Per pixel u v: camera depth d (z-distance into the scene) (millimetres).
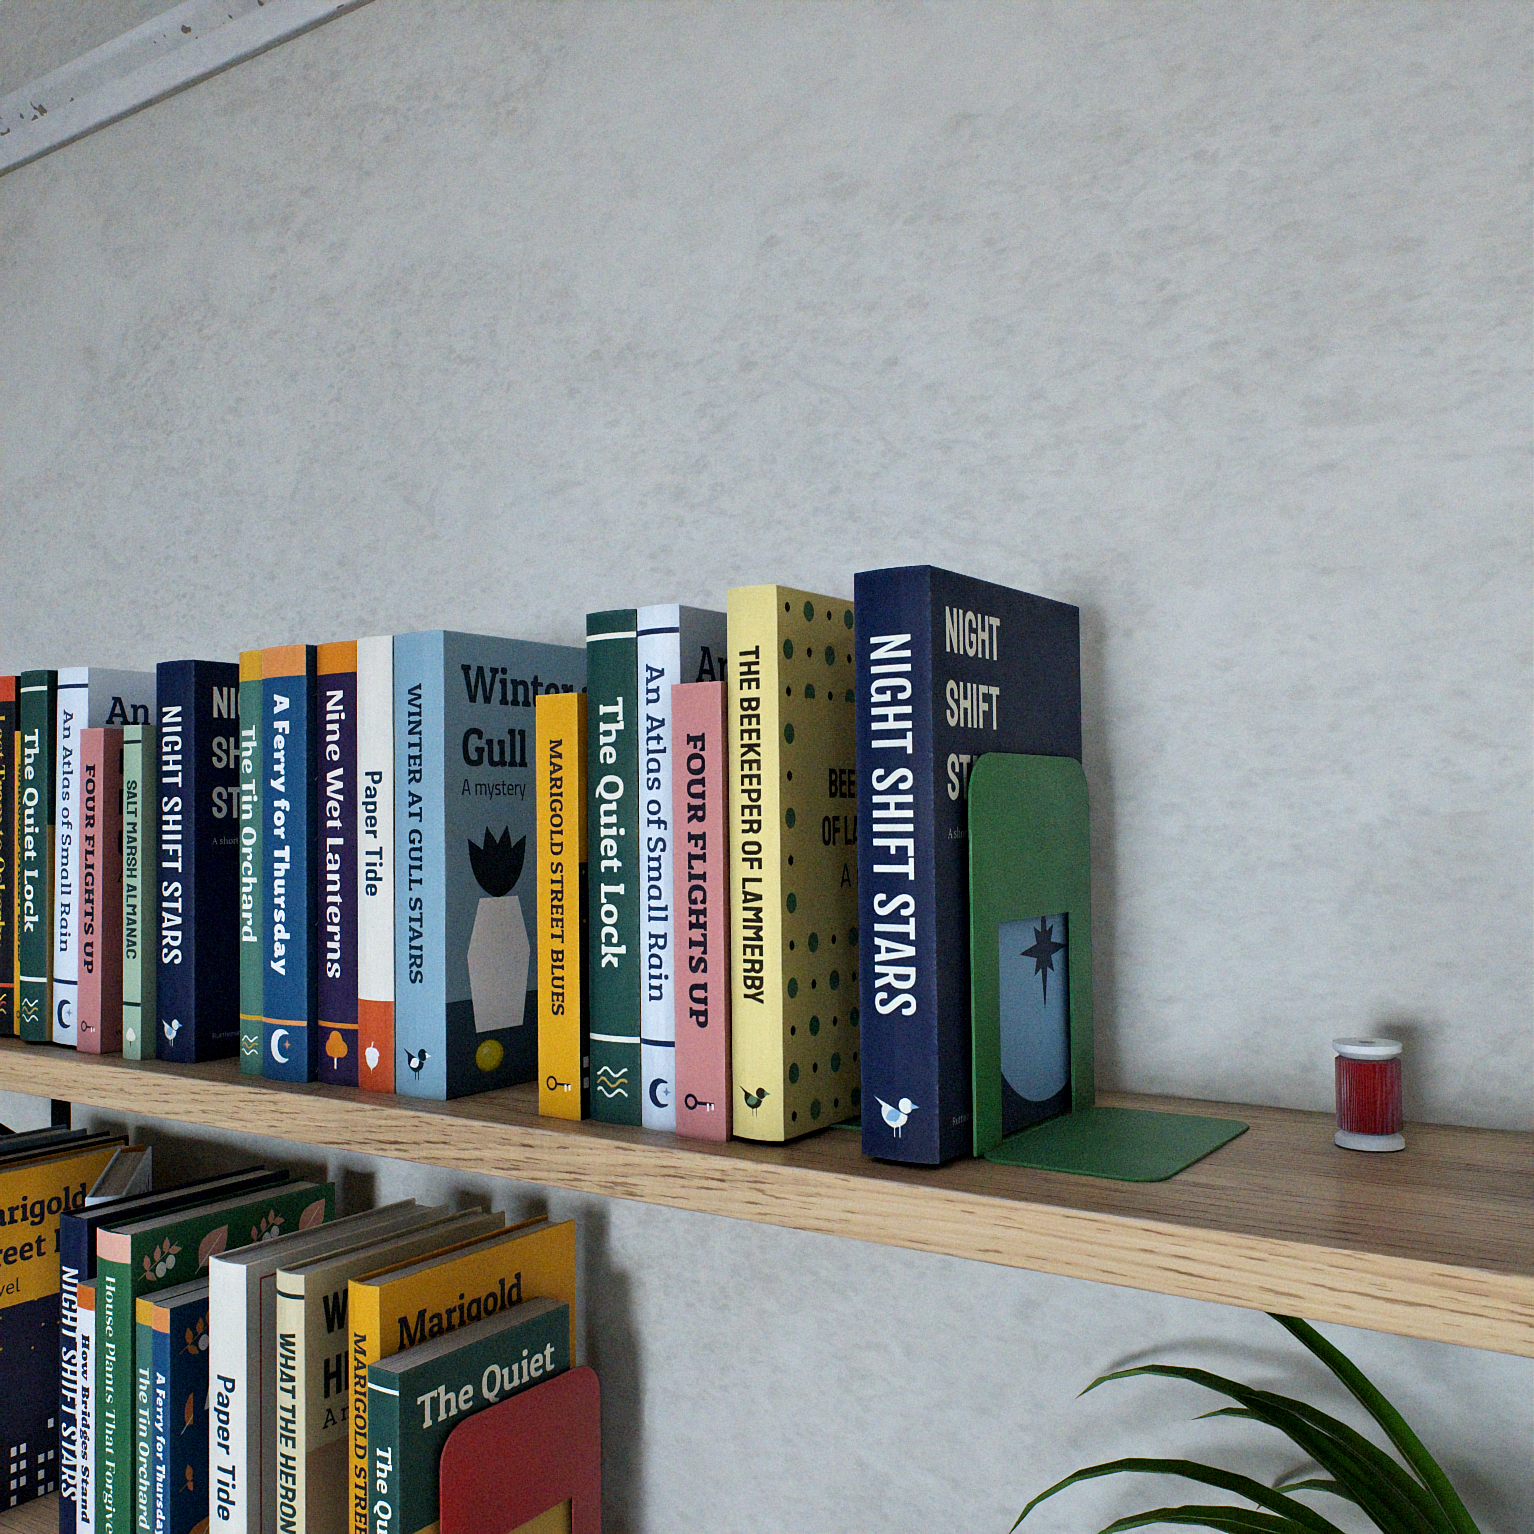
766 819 629
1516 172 648
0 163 1336
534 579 972
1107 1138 628
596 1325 931
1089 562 756
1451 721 659
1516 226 647
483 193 1005
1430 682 664
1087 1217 520
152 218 1220
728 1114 638
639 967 675
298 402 1110
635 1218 915
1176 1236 502
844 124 843
